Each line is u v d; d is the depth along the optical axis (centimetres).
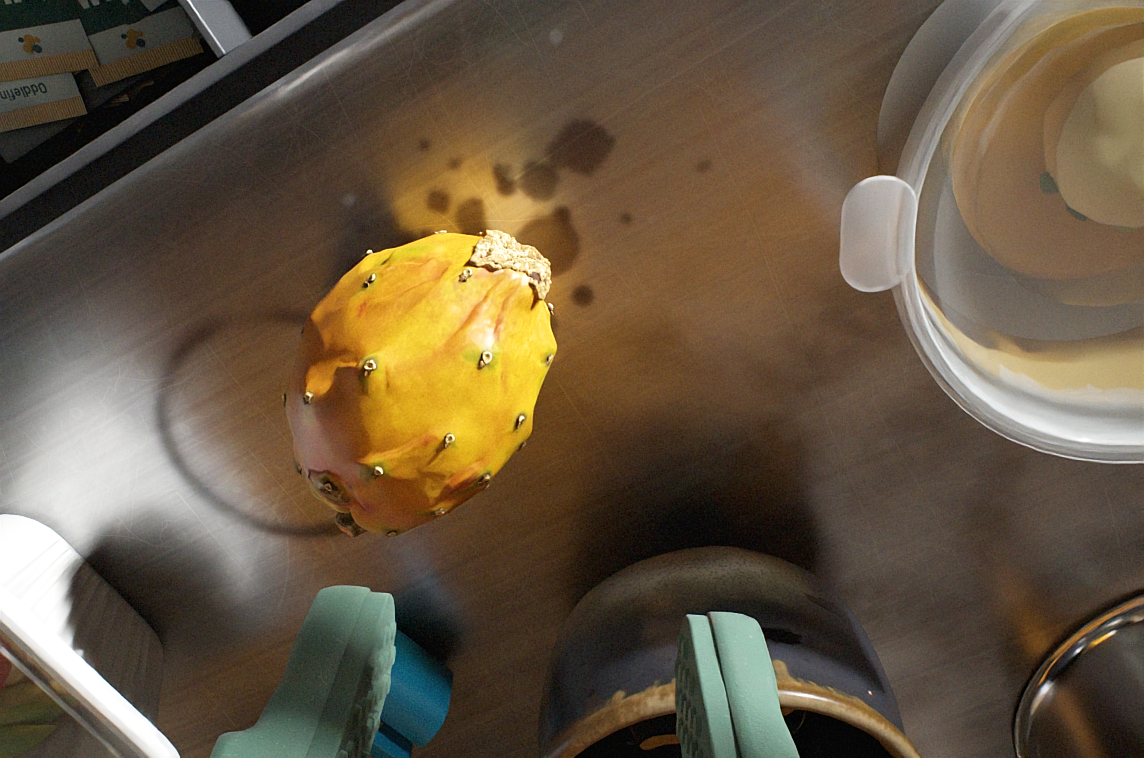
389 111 28.0
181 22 39.2
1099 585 34.6
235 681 38.0
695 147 28.1
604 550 34.6
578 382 31.6
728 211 28.9
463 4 26.6
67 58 39.5
